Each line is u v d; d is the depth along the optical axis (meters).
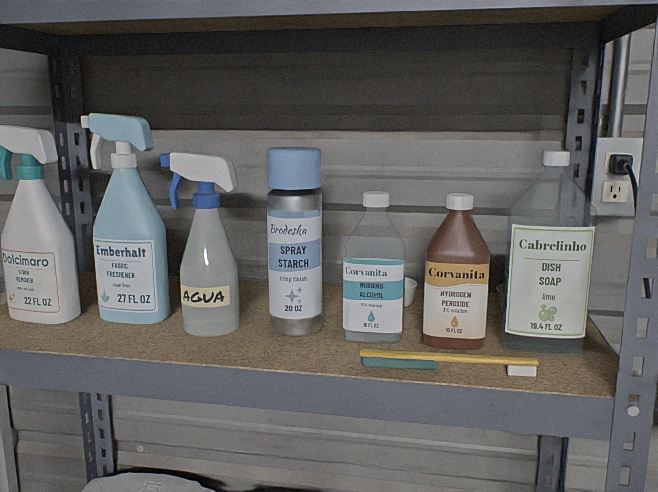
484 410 0.609
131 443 1.164
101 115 0.752
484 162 0.914
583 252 0.655
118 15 0.595
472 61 0.888
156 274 0.776
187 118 1.006
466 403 0.611
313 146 0.957
